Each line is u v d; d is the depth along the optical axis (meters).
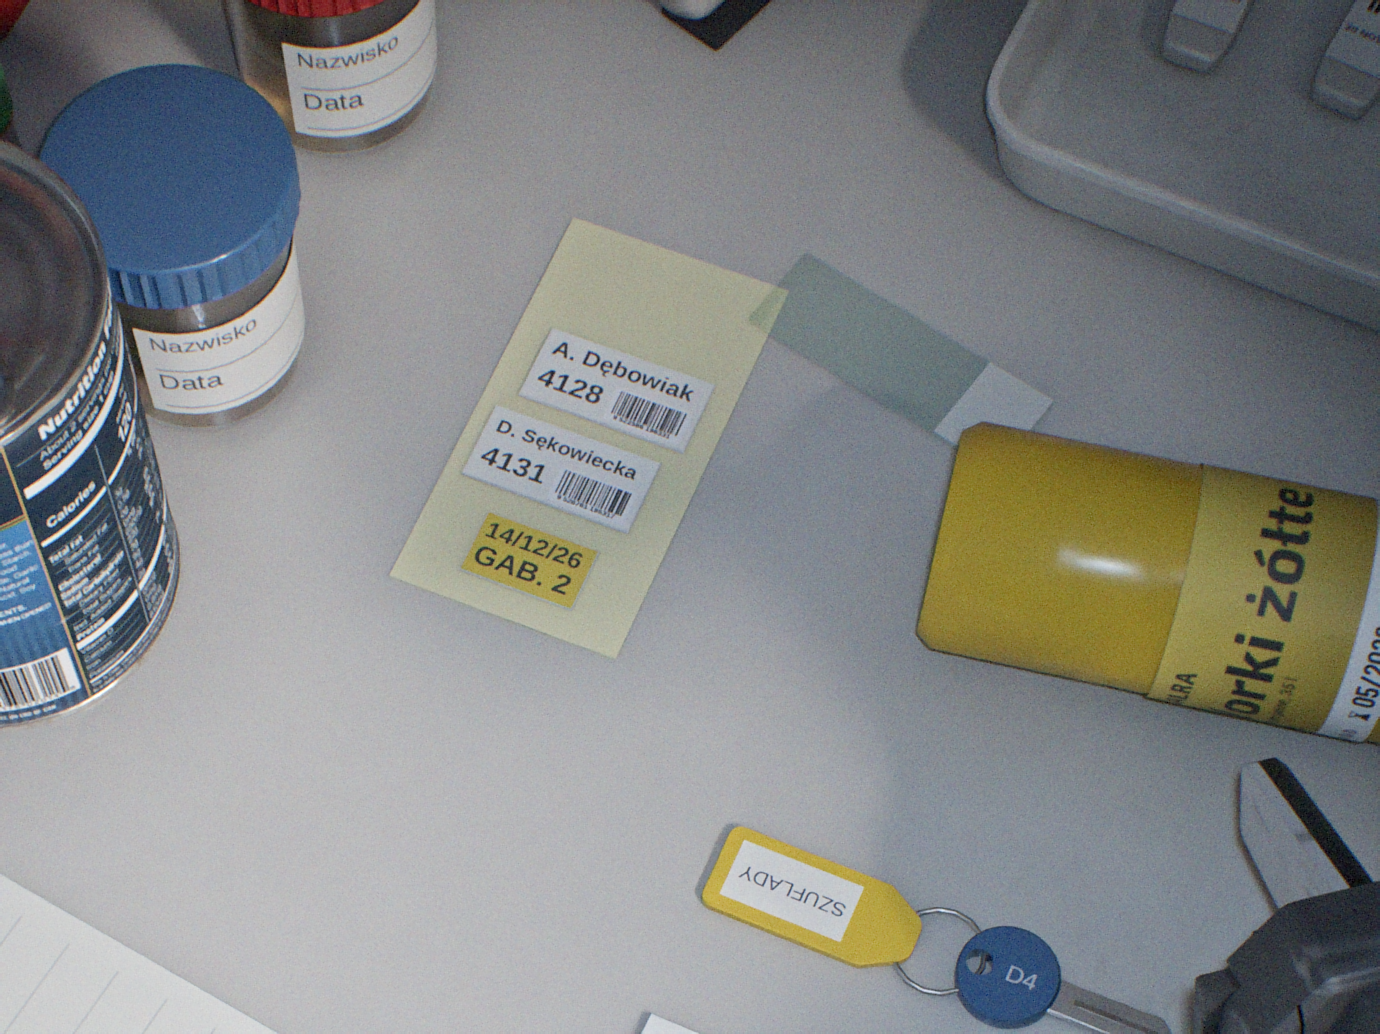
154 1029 0.614
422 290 0.693
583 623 0.654
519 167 0.708
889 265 0.694
